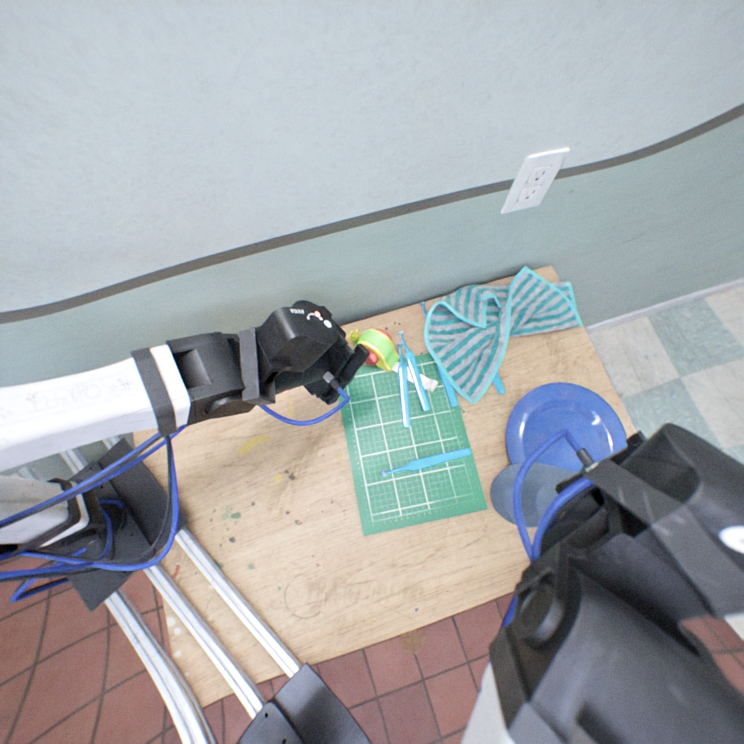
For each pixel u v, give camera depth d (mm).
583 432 717
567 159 548
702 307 1653
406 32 328
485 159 503
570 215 700
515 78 400
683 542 177
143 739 1185
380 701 1207
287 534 662
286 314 378
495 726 184
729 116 604
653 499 188
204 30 289
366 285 706
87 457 1080
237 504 675
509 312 743
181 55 297
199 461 695
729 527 174
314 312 411
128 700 1207
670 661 173
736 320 1635
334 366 506
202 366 365
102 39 287
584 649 168
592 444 711
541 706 167
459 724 1194
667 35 441
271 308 677
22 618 1272
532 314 759
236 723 1187
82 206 380
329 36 312
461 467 696
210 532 660
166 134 341
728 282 1590
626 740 165
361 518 668
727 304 1658
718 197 829
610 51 421
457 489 685
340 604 631
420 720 1195
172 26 285
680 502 181
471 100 409
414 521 668
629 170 621
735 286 1638
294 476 690
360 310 789
